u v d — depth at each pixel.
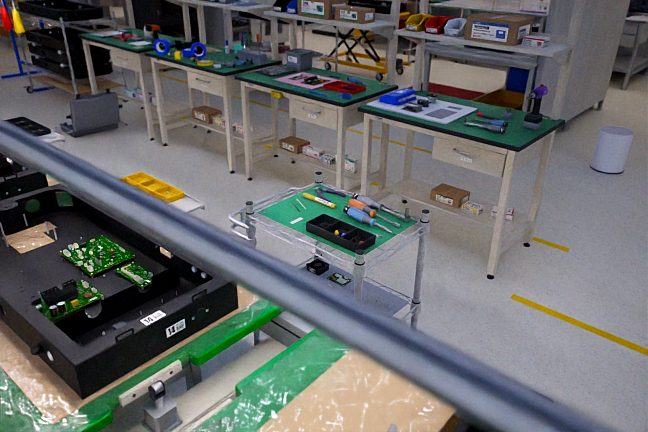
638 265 3.289
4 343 1.429
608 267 3.266
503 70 7.628
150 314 1.374
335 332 0.410
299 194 1.988
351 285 2.054
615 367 2.532
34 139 0.714
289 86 3.702
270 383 1.314
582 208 3.939
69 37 6.334
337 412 1.235
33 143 0.719
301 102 3.650
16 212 1.964
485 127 2.939
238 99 6.285
